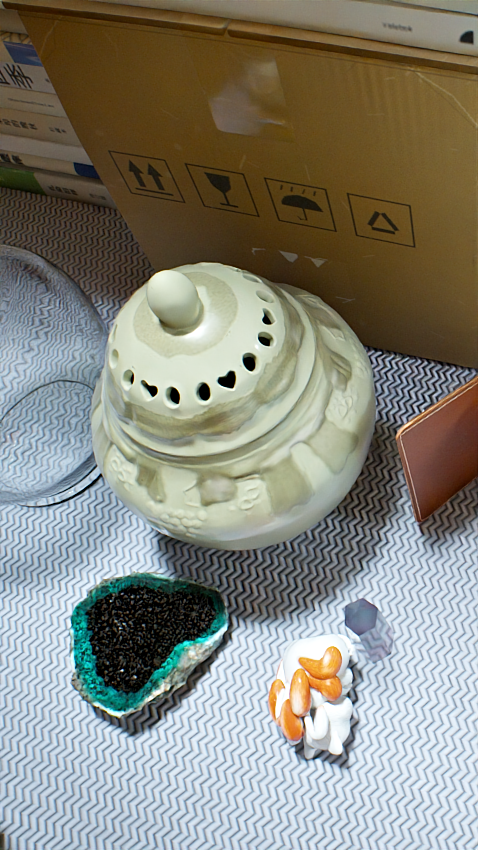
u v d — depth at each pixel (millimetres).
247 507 421
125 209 533
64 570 529
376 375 605
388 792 459
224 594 520
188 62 401
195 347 381
